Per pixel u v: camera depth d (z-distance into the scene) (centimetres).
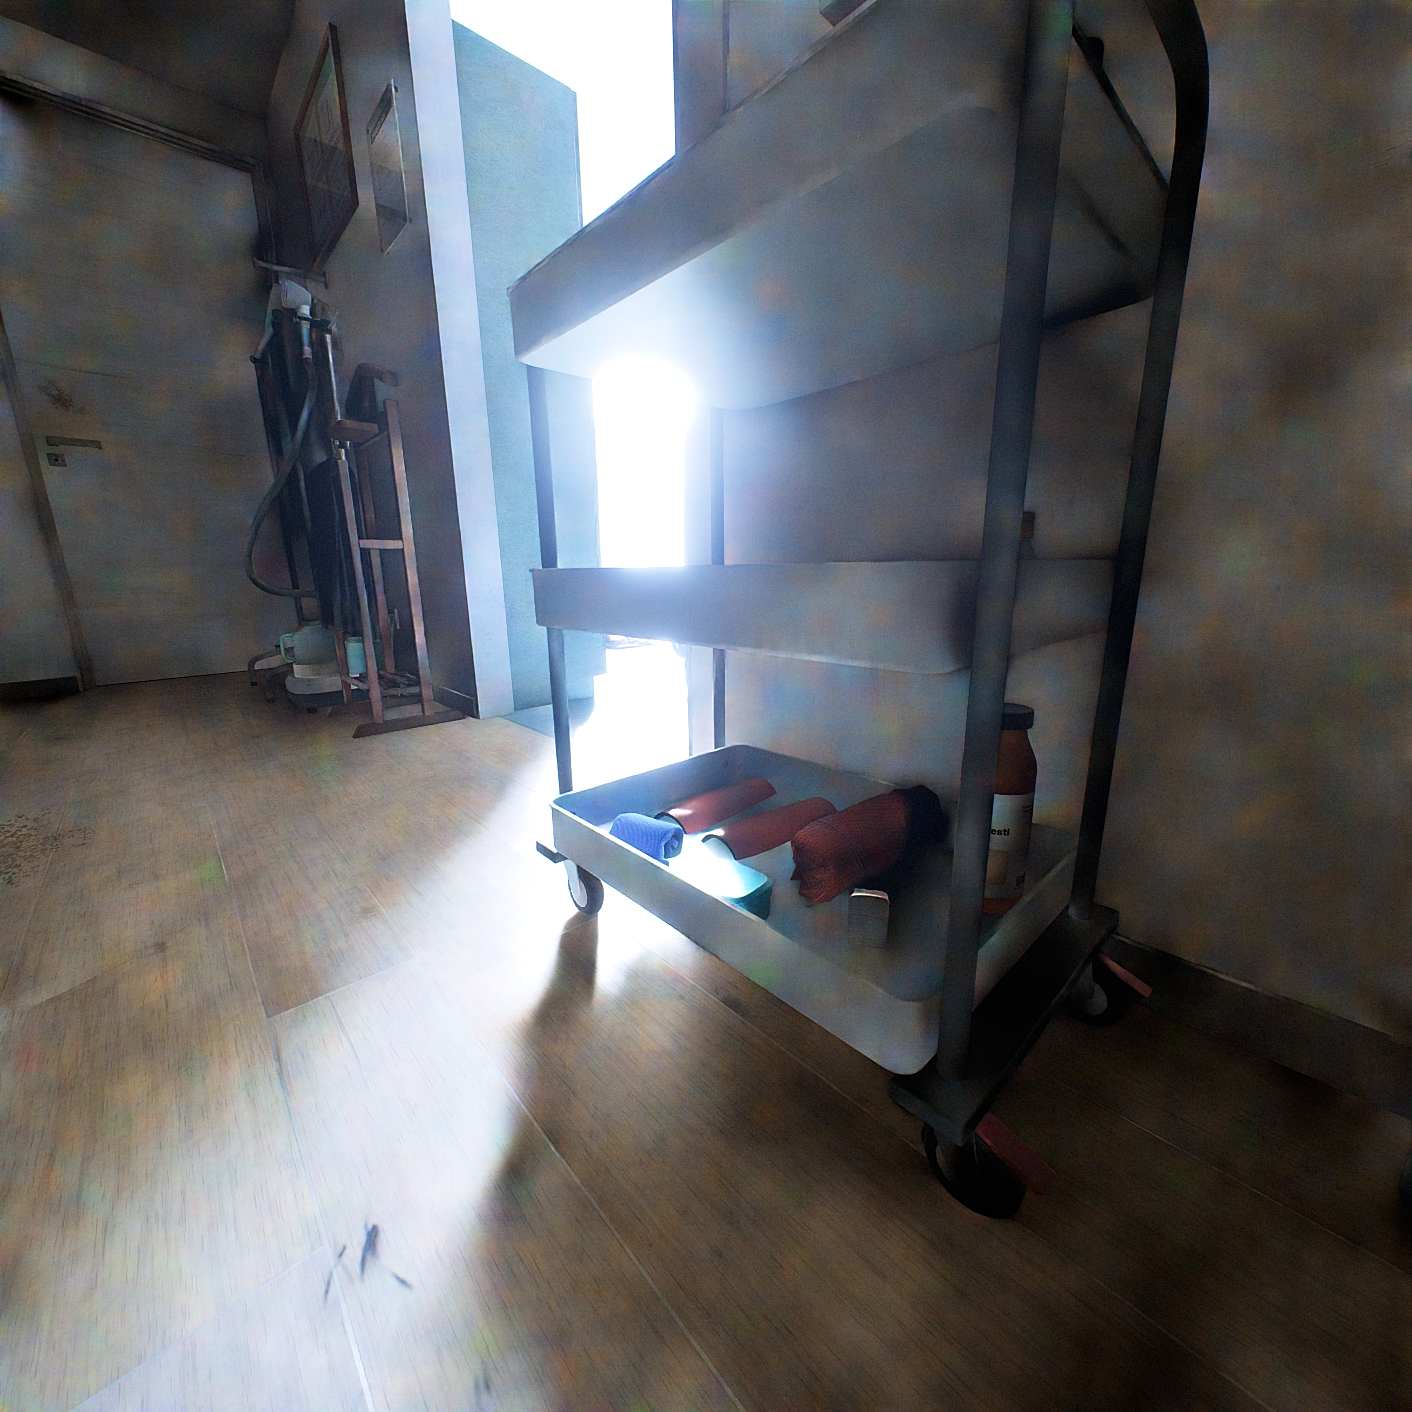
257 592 306.3
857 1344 38.3
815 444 87.3
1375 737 51.2
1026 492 67.9
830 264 47.2
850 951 58.2
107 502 265.4
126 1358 38.2
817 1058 60.6
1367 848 52.7
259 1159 51.1
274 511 305.8
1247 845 58.7
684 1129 53.2
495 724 194.9
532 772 148.0
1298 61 48.2
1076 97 36.3
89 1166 50.8
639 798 91.1
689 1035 63.9
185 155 264.7
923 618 36.6
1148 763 63.6
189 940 82.0
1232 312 53.3
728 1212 46.3
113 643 273.7
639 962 75.9
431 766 153.8
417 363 190.7
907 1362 37.4
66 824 121.4
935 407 73.8
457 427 181.9
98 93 240.2
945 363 72.1
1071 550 65.6
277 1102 56.6
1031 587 43.8
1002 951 52.7
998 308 55.9
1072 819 70.1
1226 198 52.4
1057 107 30.4
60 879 99.2
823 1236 44.5
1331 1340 38.1
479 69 173.7
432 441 192.2
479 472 188.4
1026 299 32.4
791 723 99.7
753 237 43.1
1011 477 34.5
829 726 94.0
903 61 32.1
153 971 75.7
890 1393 36.0
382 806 128.0
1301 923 56.7
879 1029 44.4
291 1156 51.3
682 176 44.7
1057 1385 36.3
